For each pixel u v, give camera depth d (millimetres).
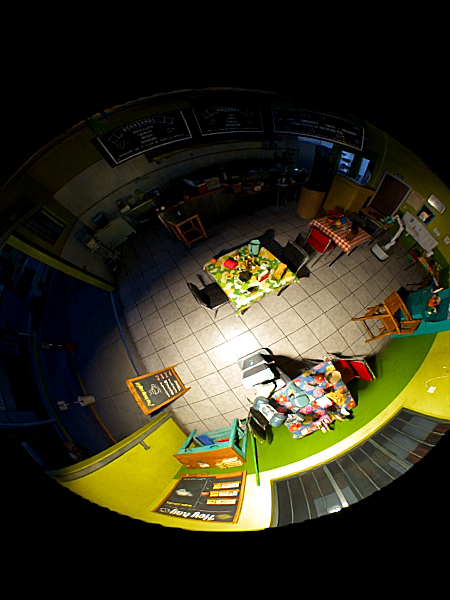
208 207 2451
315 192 1803
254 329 2102
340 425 818
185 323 2309
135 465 564
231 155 2303
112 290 2867
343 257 2196
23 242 612
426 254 1059
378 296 1851
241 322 2166
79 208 1920
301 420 711
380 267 1983
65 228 1641
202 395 1908
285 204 2893
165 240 3054
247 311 2203
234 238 2704
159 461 827
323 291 2086
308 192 1893
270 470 592
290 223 2637
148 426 1320
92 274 2163
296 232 2532
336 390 1032
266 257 1600
